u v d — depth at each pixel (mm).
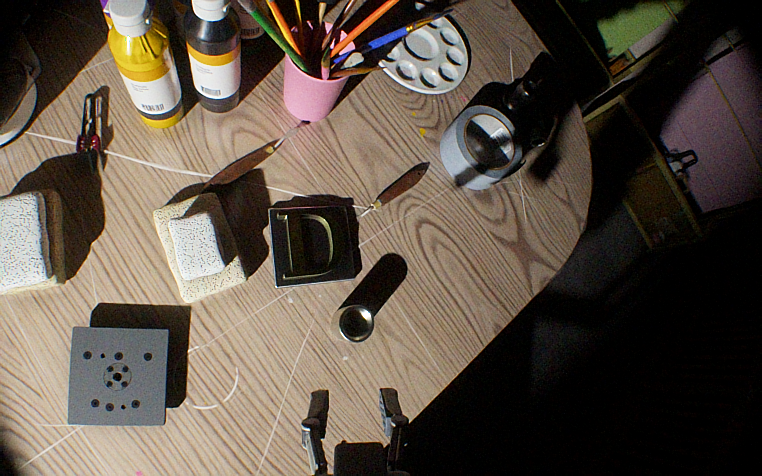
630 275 1682
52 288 341
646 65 1574
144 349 347
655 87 1596
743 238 1595
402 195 495
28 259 306
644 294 1693
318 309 429
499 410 1313
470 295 500
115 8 258
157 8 333
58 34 384
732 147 1348
